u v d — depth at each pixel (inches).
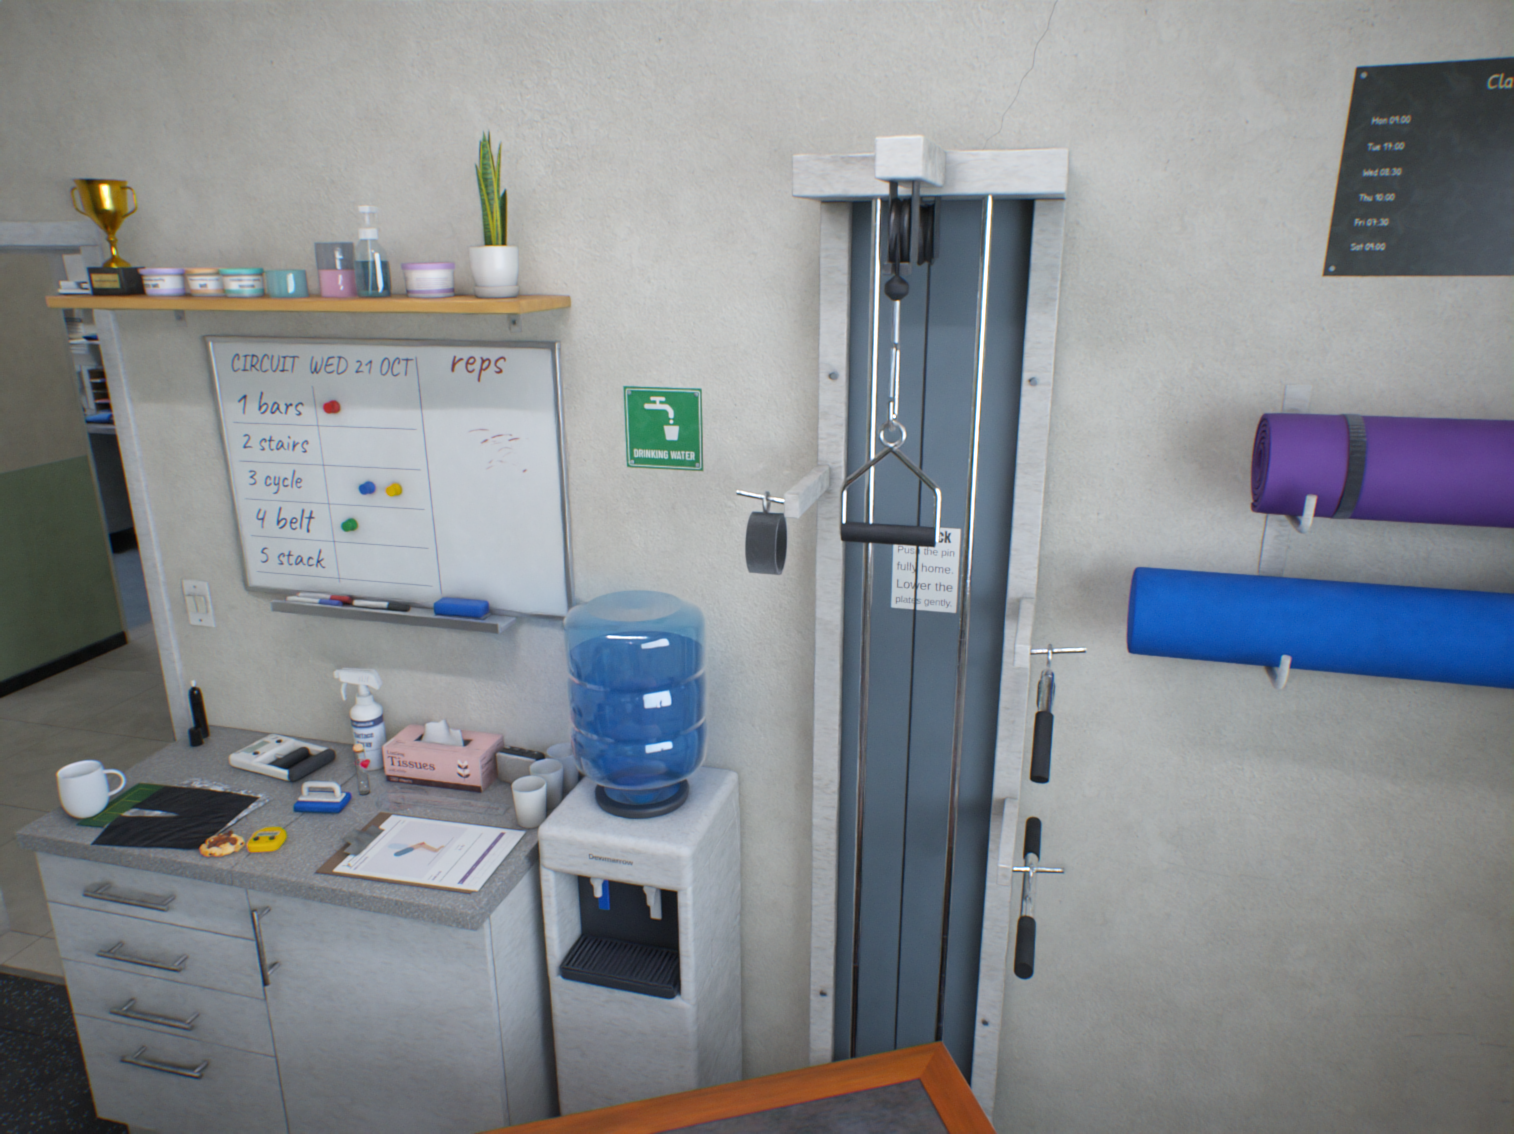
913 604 78.41
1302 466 63.47
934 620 78.36
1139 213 68.15
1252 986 82.06
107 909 86.57
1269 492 64.63
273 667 99.26
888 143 51.41
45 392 201.53
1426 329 65.76
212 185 85.80
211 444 93.54
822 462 75.85
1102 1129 89.67
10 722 187.46
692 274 77.30
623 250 78.16
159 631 101.08
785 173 73.39
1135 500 73.58
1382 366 67.01
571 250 79.24
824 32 70.01
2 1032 114.12
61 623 208.72
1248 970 81.75
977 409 67.62
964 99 68.94
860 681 75.57
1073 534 75.45
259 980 84.19
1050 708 65.51
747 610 84.18
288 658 98.44
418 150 80.14
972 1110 64.10
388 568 91.73
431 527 89.29
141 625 234.17
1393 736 73.60
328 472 90.46
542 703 92.18
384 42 78.34
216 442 93.32
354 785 91.74
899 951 81.66
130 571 273.08
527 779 86.13
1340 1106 83.07
